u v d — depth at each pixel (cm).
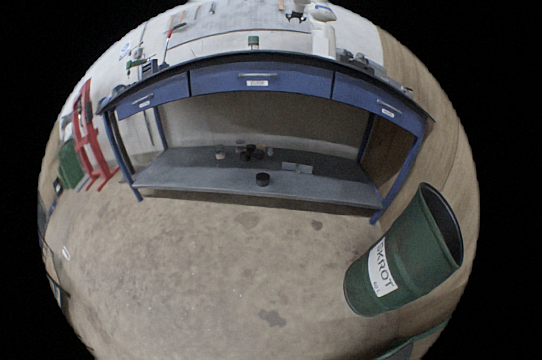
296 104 98.8
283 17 35.7
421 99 27.7
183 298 62.4
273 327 55.1
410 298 27.3
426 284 20.6
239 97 99.5
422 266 22.7
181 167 106.9
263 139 126.2
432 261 19.1
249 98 99.6
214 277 71.6
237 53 32.5
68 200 117.4
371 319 50.5
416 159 52.2
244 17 37.7
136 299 56.7
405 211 36.3
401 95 29.7
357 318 53.0
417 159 51.3
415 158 53.0
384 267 39.6
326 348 45.0
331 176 99.3
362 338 44.2
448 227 25.0
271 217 98.7
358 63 30.8
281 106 102.0
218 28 46.9
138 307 53.8
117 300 52.3
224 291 66.8
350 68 30.5
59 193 126.7
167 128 121.8
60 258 45.9
